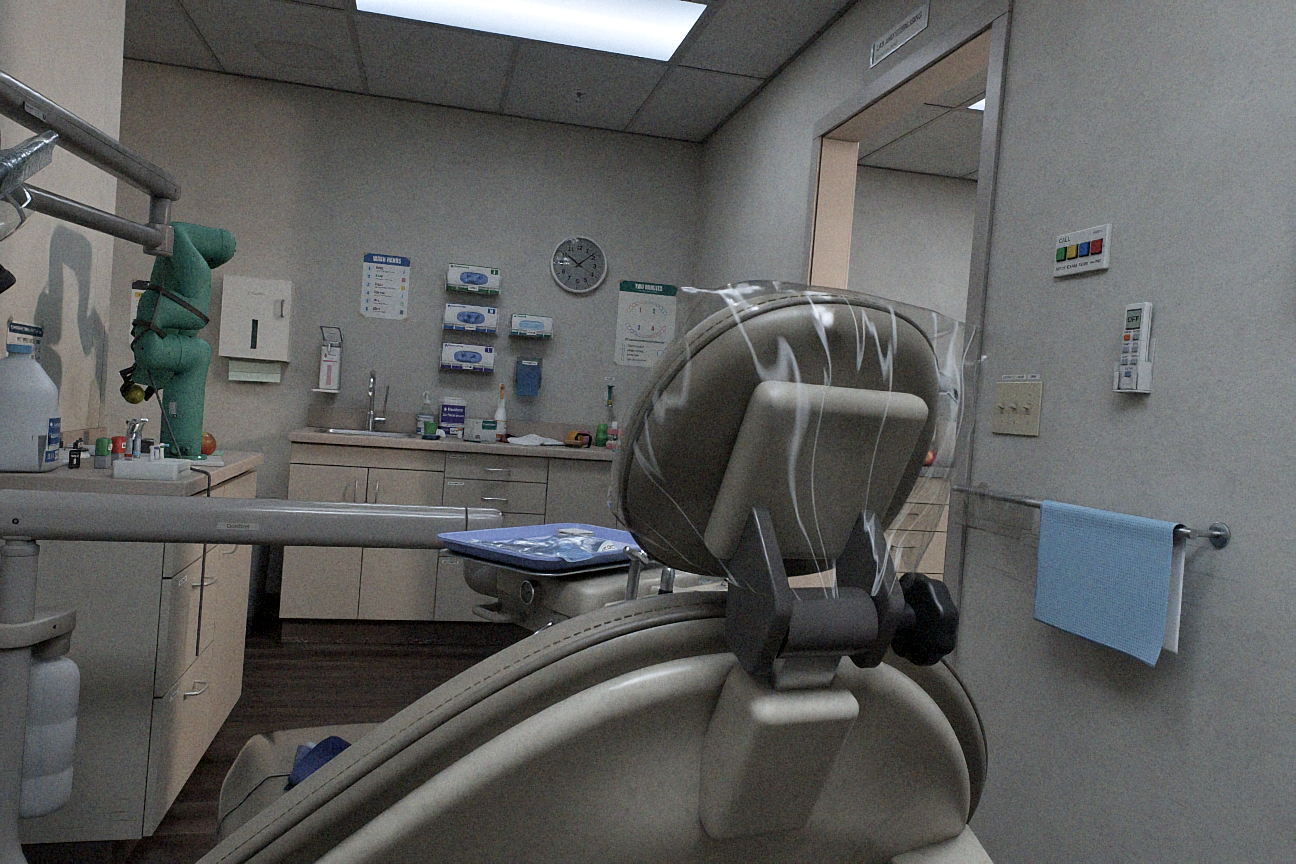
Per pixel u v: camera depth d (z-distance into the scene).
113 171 1.856
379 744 0.474
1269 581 1.423
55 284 2.421
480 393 4.551
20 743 1.448
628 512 0.480
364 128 4.388
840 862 0.613
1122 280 1.764
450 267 4.409
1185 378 1.602
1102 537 1.662
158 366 2.355
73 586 1.975
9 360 1.978
